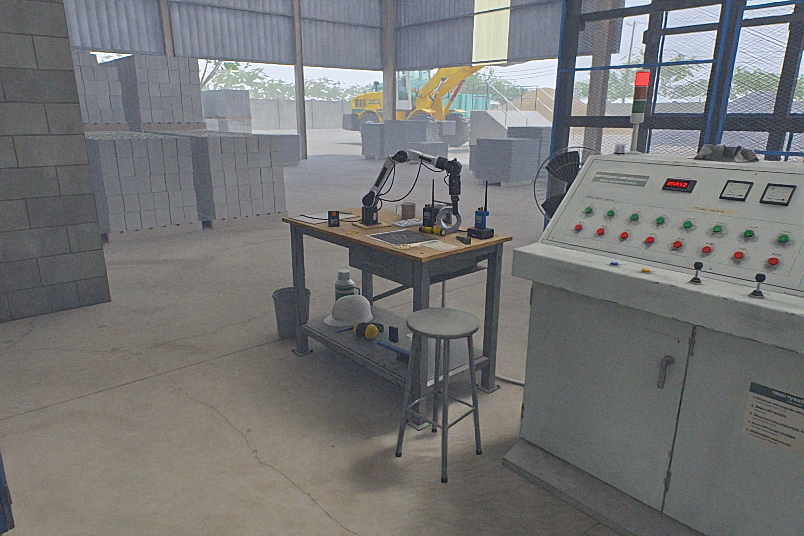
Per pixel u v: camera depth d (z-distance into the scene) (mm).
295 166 13665
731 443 1569
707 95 3551
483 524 1824
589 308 1834
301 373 2866
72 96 3501
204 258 5089
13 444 2248
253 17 13975
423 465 2126
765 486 1522
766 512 1533
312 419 2438
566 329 1919
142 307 3813
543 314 1982
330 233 2573
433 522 1831
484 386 2714
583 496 1898
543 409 2065
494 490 1988
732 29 3395
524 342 3270
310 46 15201
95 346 3180
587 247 1834
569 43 4261
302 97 15238
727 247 1572
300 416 2462
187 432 2335
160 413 2481
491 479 2047
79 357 3038
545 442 2088
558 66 4333
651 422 1743
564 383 1969
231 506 1900
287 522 1828
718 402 1575
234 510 1881
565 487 1945
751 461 1537
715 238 1608
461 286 4315
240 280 4434
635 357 1742
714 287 1463
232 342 3245
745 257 1527
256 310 3768
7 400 2586
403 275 2269
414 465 2125
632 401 1779
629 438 1813
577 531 1797
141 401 2582
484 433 2340
